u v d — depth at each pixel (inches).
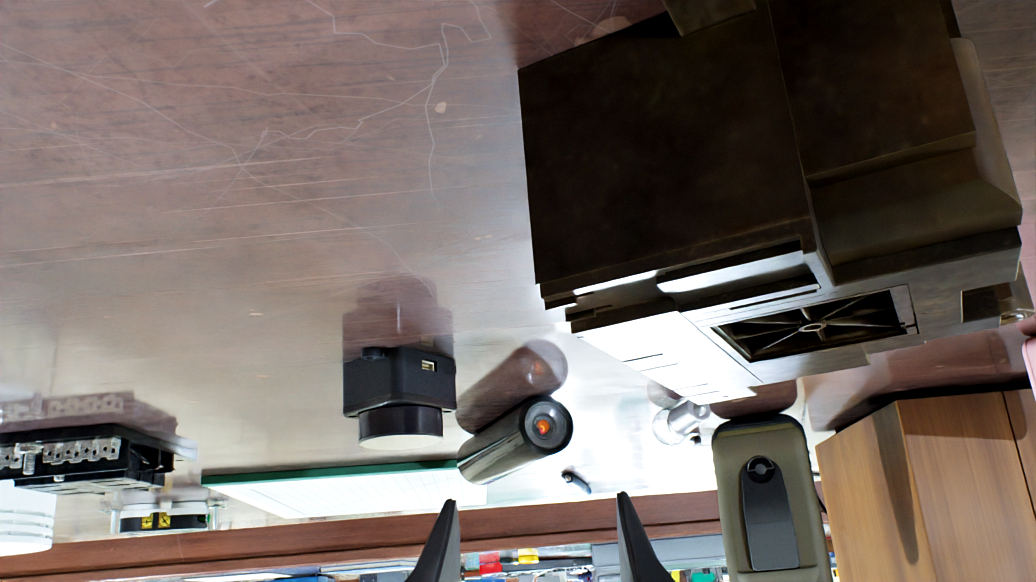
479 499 33.07
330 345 13.04
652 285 5.84
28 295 10.18
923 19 5.27
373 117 7.05
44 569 77.18
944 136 5.02
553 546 76.95
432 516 77.54
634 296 6.03
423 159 7.78
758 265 5.46
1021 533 18.76
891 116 5.20
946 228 5.28
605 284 5.75
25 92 6.36
